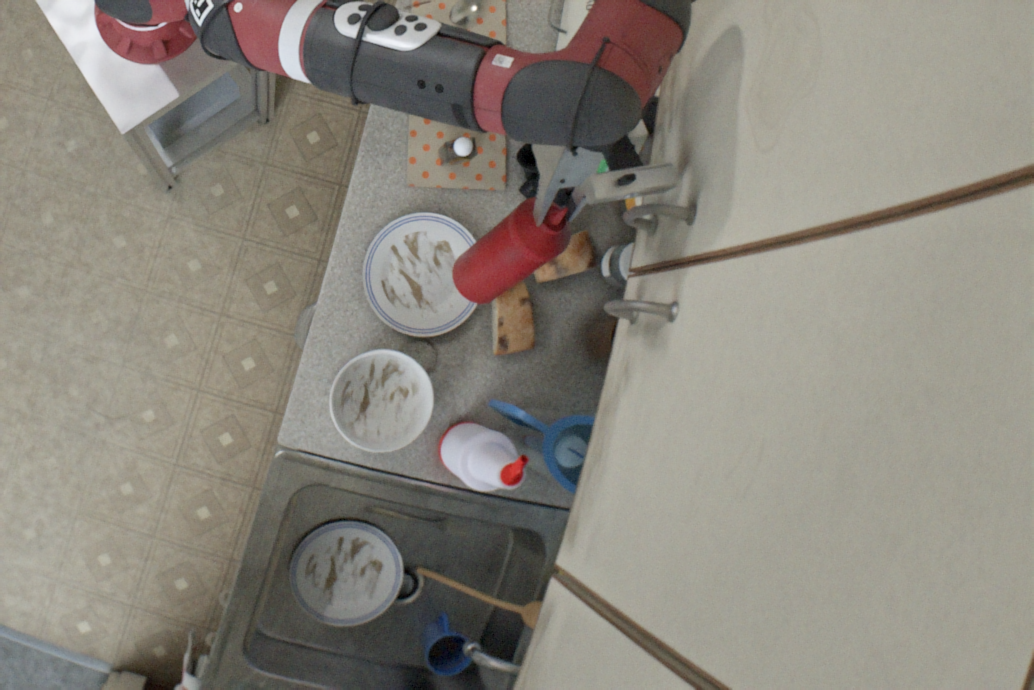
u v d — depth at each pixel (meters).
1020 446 0.290
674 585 0.560
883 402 0.413
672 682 0.495
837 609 0.369
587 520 0.771
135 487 2.074
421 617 1.380
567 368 1.381
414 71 0.787
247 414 2.139
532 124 0.727
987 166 0.387
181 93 1.658
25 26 2.484
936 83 0.457
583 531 0.769
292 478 1.331
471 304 1.405
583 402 1.361
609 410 0.826
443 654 1.348
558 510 1.300
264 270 2.262
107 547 2.019
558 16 1.587
